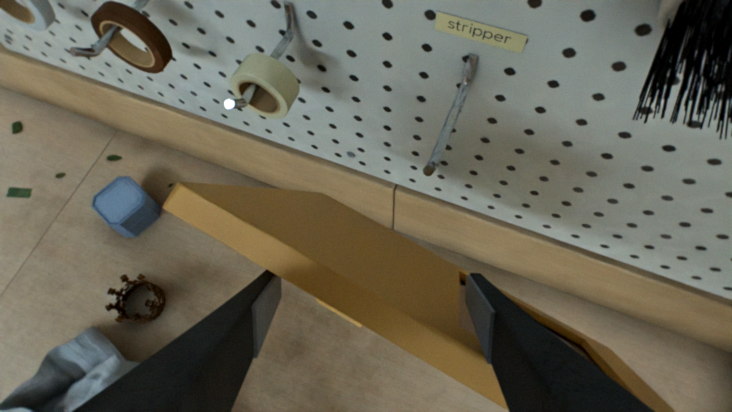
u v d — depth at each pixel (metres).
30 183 0.668
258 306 0.130
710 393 0.529
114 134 0.696
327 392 0.544
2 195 0.662
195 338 0.104
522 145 0.334
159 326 0.581
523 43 0.254
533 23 0.241
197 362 0.093
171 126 0.600
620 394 0.084
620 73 0.247
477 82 0.295
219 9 0.332
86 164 0.677
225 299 0.591
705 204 0.313
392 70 0.317
